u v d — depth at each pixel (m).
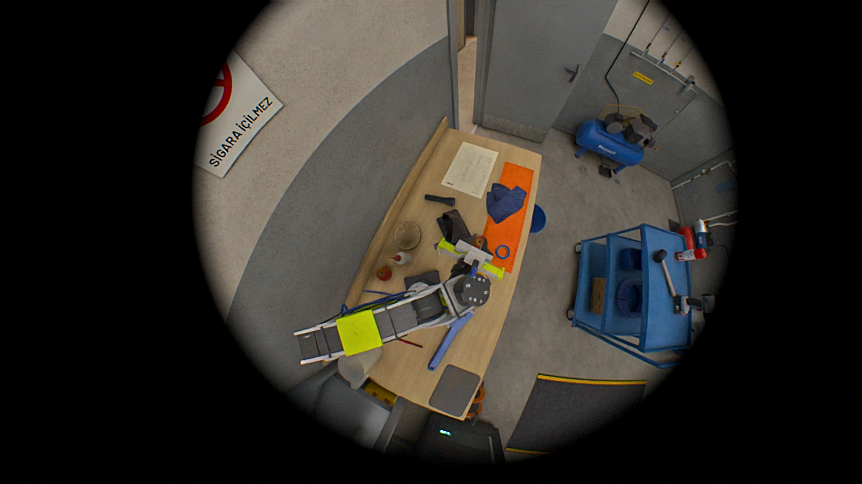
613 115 1.360
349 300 0.463
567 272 1.332
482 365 0.434
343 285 0.440
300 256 0.273
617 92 1.311
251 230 0.164
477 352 0.457
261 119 0.145
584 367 0.923
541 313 1.186
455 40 0.585
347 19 0.194
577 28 0.791
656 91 1.051
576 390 0.827
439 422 0.661
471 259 0.297
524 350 1.051
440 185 0.748
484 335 0.485
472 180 0.759
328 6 0.151
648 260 0.613
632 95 1.240
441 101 0.736
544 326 1.134
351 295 0.470
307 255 0.292
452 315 0.251
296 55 0.154
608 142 1.520
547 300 1.233
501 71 1.343
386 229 0.614
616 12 0.731
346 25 0.199
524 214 0.685
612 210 1.592
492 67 1.334
